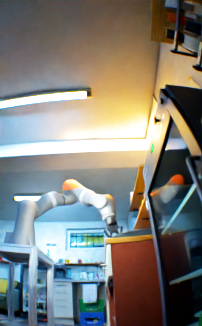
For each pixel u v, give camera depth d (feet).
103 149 7.141
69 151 7.098
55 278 9.432
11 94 5.688
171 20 2.233
